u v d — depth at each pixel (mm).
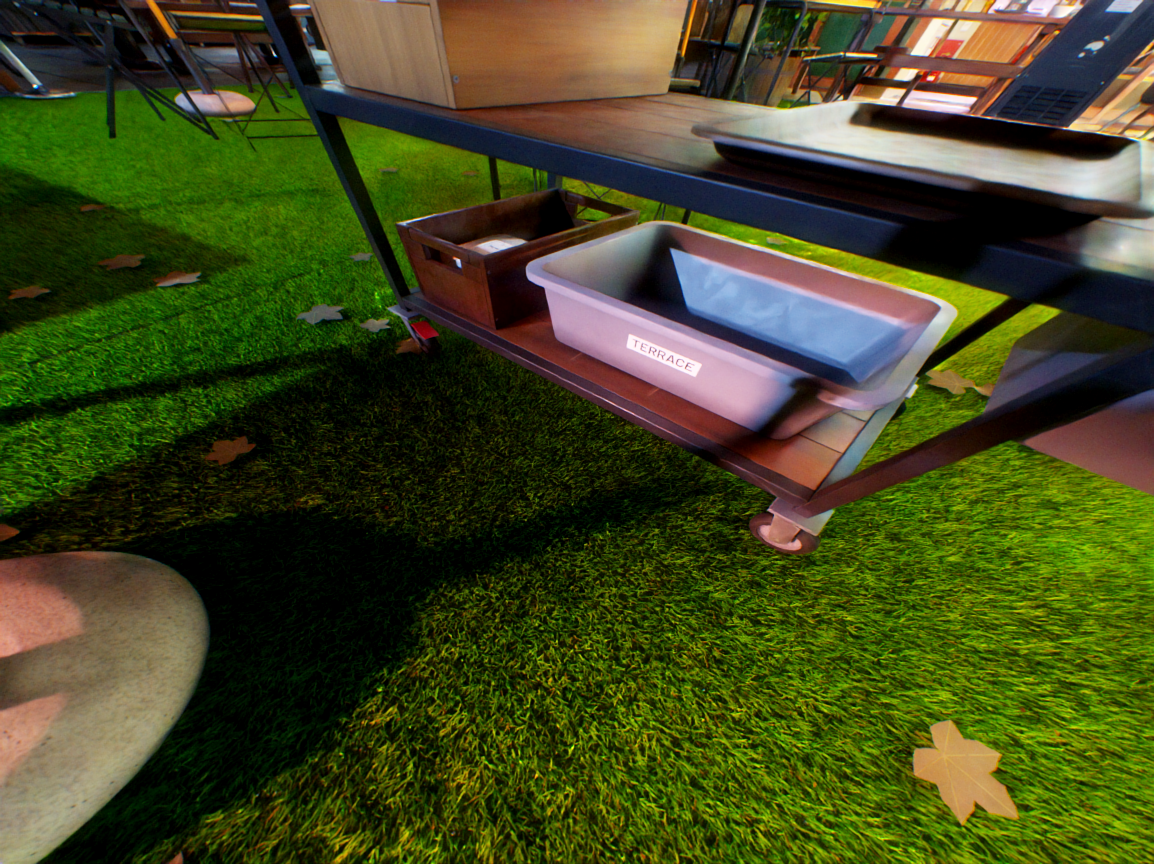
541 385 817
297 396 753
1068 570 588
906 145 351
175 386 756
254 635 473
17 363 770
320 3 367
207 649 445
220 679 441
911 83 3552
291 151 1887
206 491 604
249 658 450
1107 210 187
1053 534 621
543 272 499
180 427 687
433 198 1530
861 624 509
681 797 395
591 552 566
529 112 382
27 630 379
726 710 438
